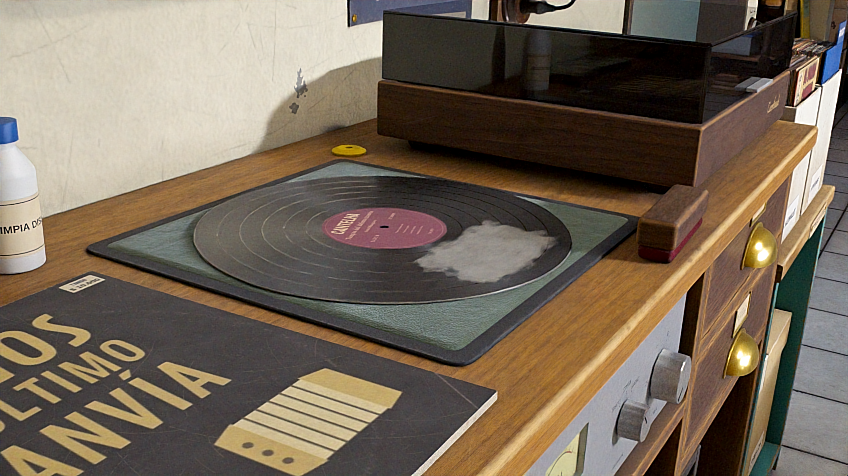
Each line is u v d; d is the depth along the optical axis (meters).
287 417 0.476
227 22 0.927
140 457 0.437
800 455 1.968
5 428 0.456
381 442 0.457
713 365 1.017
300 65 1.042
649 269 0.708
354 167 0.937
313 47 1.055
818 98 1.429
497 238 0.740
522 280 0.660
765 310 1.282
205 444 0.450
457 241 0.731
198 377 0.513
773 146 1.108
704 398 1.012
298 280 0.647
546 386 0.528
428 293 0.632
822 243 3.283
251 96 0.982
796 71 1.271
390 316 0.599
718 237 0.798
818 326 2.604
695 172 0.853
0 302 0.612
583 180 0.937
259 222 0.761
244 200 0.816
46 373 0.511
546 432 0.504
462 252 0.710
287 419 0.475
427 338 0.571
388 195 0.843
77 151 0.800
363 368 0.530
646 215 0.721
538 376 0.539
